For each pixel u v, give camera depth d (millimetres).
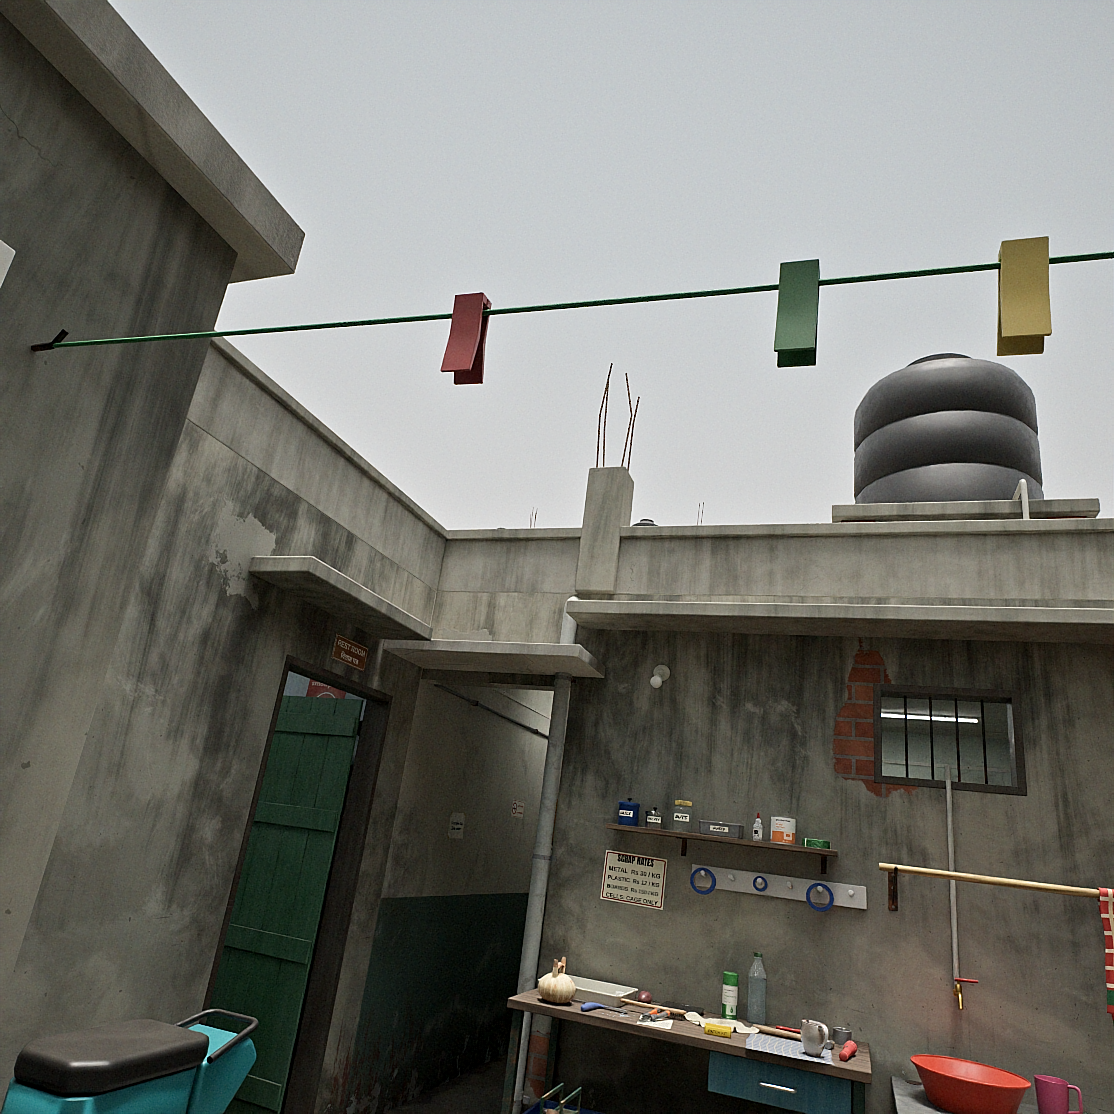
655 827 3683
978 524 3785
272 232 1181
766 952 3467
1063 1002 3077
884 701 5447
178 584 2892
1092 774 3306
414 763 4442
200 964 2985
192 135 1038
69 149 940
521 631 4409
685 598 4163
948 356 5058
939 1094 2779
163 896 2826
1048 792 3334
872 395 5040
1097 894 2907
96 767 2577
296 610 3504
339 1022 3790
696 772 3833
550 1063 3540
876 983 3296
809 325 572
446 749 4792
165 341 1071
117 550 1000
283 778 4241
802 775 3672
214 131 1074
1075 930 3143
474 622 4527
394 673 4251
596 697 4131
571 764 4049
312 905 3903
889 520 4463
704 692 3956
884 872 3428
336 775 4115
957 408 4640
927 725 6058
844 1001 3311
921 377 4783
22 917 885
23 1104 1994
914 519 4412
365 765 4102
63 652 932
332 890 3918
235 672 3158
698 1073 3391
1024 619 3323
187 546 2932
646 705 4030
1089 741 3351
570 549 4490
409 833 4391
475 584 4614
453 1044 4867
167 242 1075
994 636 3541
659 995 3545
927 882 3363
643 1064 3471
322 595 3426
